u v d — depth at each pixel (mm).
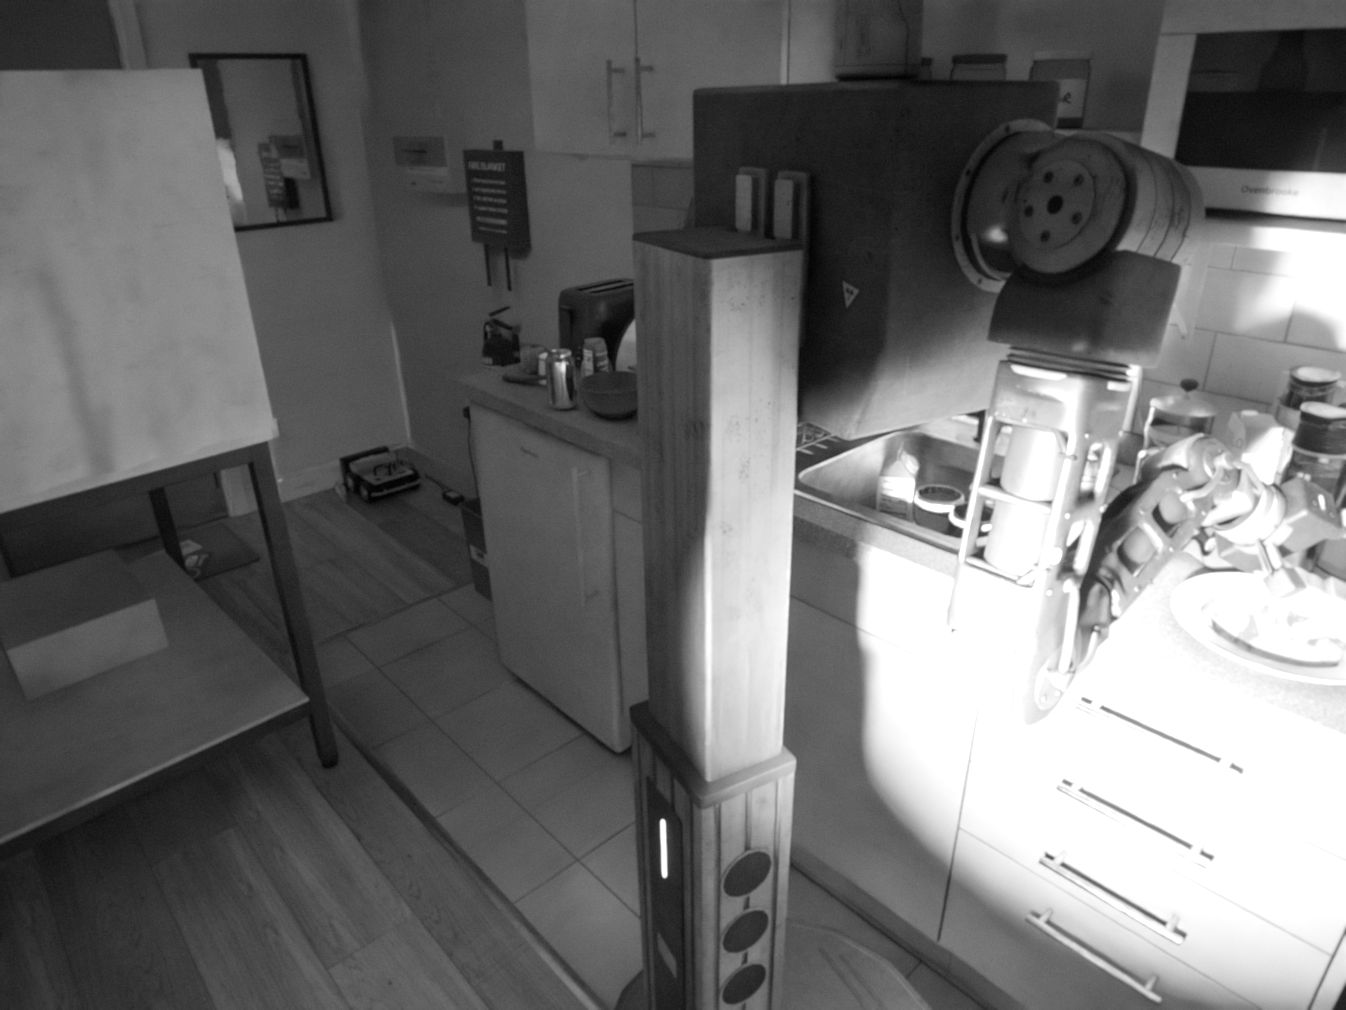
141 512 3347
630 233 2464
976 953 1472
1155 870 1172
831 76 1641
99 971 1671
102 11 2800
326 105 3364
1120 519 749
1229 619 1115
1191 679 1019
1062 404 585
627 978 1653
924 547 1324
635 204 2402
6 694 2114
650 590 874
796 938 1433
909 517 1580
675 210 2291
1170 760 1110
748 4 1559
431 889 1852
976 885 1427
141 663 2231
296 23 3204
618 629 2035
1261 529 814
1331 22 932
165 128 1525
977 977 1579
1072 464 589
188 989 1637
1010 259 677
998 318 615
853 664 1490
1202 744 1072
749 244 674
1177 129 1077
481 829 2007
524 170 2743
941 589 1255
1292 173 1001
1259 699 972
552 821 2027
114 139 1466
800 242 679
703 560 752
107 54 2845
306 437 3709
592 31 1878
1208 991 1162
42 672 2094
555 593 2161
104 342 1546
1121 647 1074
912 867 1528
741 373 692
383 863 1918
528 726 2341
